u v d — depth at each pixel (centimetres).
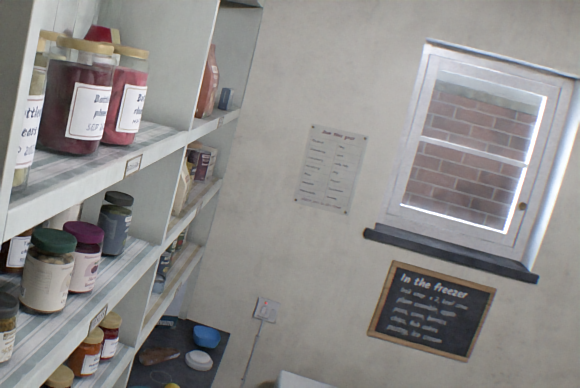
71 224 103.5
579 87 174.4
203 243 225.1
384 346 203.9
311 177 209.4
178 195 159.0
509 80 189.1
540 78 184.2
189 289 229.2
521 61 179.1
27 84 52.9
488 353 188.3
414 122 204.6
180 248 214.3
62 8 117.6
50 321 91.6
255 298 222.1
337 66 201.9
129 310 140.6
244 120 217.2
